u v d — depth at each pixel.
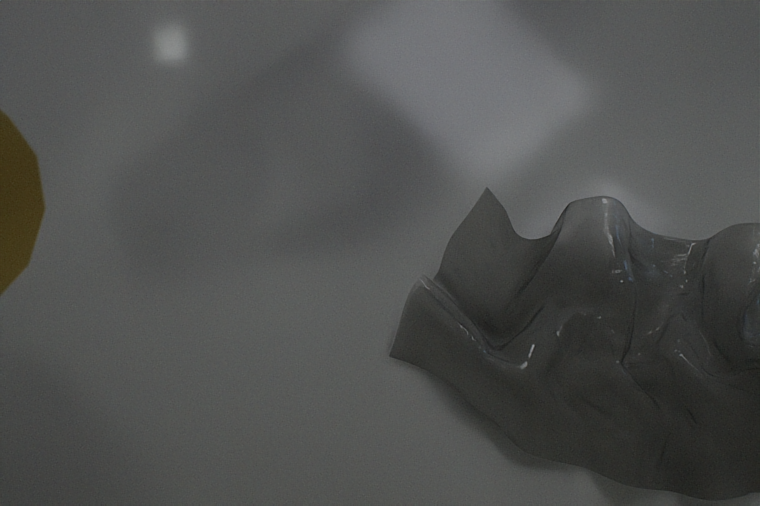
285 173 0.424
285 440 0.367
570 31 0.426
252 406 0.376
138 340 0.401
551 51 0.423
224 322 0.396
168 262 0.415
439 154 0.411
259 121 0.440
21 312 0.420
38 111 0.472
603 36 0.421
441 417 0.358
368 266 0.394
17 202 0.449
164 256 0.417
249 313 0.395
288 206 0.415
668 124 0.394
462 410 0.358
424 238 0.394
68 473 0.380
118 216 0.432
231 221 0.418
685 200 0.377
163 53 0.472
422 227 0.397
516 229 0.387
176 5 0.485
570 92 0.411
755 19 0.408
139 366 0.395
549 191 0.392
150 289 0.411
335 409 0.368
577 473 0.338
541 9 0.435
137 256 0.420
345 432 0.363
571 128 0.403
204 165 0.435
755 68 0.397
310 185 0.418
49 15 0.502
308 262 0.401
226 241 0.414
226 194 0.425
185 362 0.391
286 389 0.377
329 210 0.410
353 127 0.427
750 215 0.368
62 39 0.492
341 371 0.375
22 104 0.477
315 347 0.382
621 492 0.332
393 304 0.383
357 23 0.454
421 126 0.420
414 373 0.368
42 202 0.446
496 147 0.406
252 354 0.387
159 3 0.489
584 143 0.398
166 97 0.459
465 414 0.357
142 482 0.372
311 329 0.386
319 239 0.404
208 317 0.399
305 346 0.383
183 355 0.393
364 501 0.350
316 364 0.379
